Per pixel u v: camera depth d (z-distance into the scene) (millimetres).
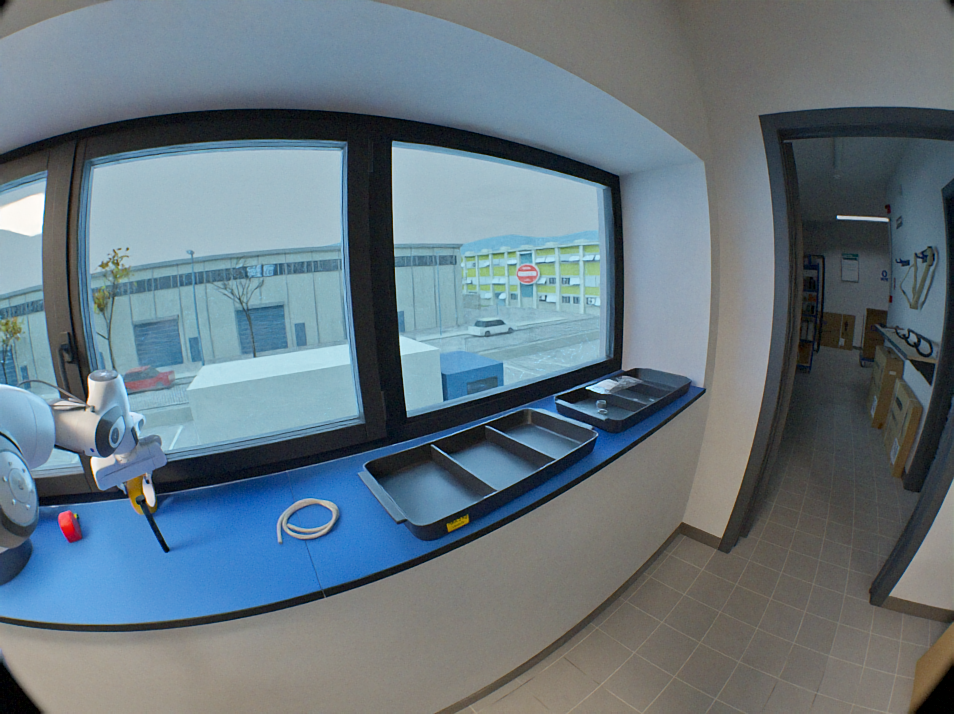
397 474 832
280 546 534
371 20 429
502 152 1102
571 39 635
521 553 737
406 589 558
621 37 758
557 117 905
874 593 536
